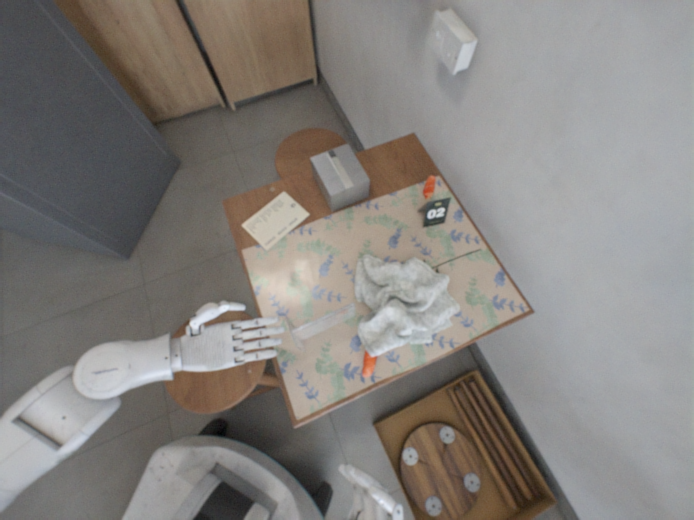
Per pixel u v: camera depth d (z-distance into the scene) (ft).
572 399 2.706
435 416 4.049
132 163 4.624
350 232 2.602
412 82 3.149
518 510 3.678
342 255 2.523
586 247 1.989
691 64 1.253
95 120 3.967
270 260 2.514
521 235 2.500
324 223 2.640
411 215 2.658
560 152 1.906
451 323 2.293
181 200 5.364
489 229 2.867
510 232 2.610
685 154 1.369
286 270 2.477
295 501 2.829
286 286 2.429
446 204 2.447
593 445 2.690
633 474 2.393
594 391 2.423
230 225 2.644
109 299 4.707
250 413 4.097
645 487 2.335
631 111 1.491
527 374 3.221
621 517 2.729
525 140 2.113
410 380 4.228
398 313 2.106
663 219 1.537
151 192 5.091
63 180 3.737
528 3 1.756
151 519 2.690
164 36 4.744
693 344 1.636
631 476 2.421
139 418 4.094
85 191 4.020
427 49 2.730
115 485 3.826
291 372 2.187
